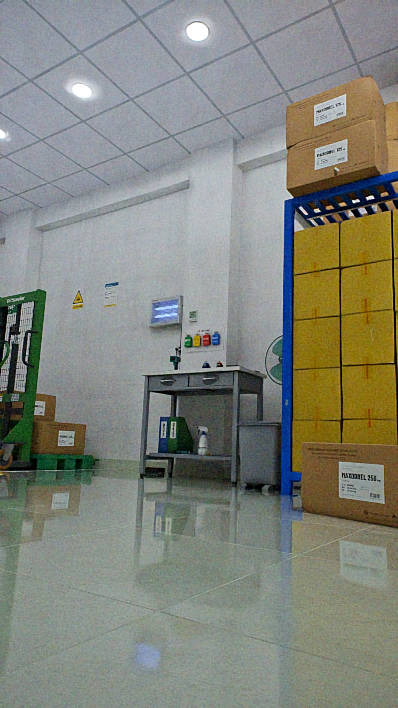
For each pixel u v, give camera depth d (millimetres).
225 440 4454
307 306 3185
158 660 636
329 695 567
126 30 3776
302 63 4016
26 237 6607
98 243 6120
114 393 5537
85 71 4201
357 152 3035
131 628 740
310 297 3184
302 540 1524
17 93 4506
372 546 1484
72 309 6166
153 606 843
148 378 4397
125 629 736
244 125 4791
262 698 553
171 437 4357
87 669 604
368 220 3059
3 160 5581
